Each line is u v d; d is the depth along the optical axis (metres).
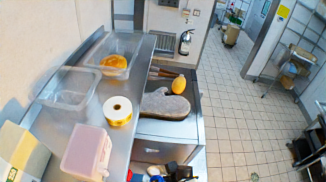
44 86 0.363
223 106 2.394
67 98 0.395
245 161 1.688
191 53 2.758
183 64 2.939
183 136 0.564
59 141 0.296
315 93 2.187
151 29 2.456
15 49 0.229
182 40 2.427
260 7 4.559
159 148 0.589
